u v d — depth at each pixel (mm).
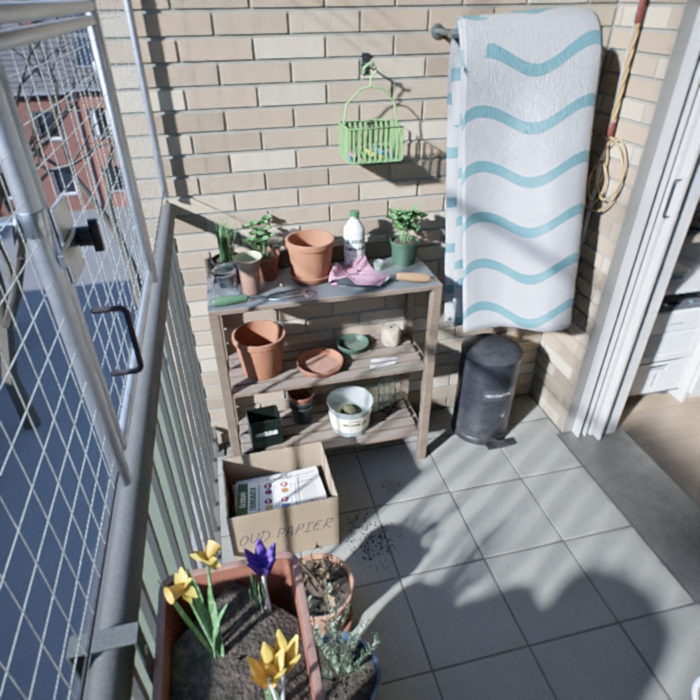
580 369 2134
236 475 1933
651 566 1780
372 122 1717
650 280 1863
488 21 1497
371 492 2055
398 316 2141
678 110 1577
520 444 2266
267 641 591
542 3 1642
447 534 1892
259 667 487
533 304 1846
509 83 1563
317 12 1514
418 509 1985
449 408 2468
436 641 1580
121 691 510
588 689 1468
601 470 2132
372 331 2151
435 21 1595
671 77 1558
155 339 1024
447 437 2306
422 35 1608
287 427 2165
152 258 1141
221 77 1547
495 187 1721
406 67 1647
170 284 1512
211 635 579
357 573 1768
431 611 1657
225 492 1763
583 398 2216
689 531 1888
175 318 1452
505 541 1866
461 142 1638
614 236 1845
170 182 1669
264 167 1710
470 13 1605
